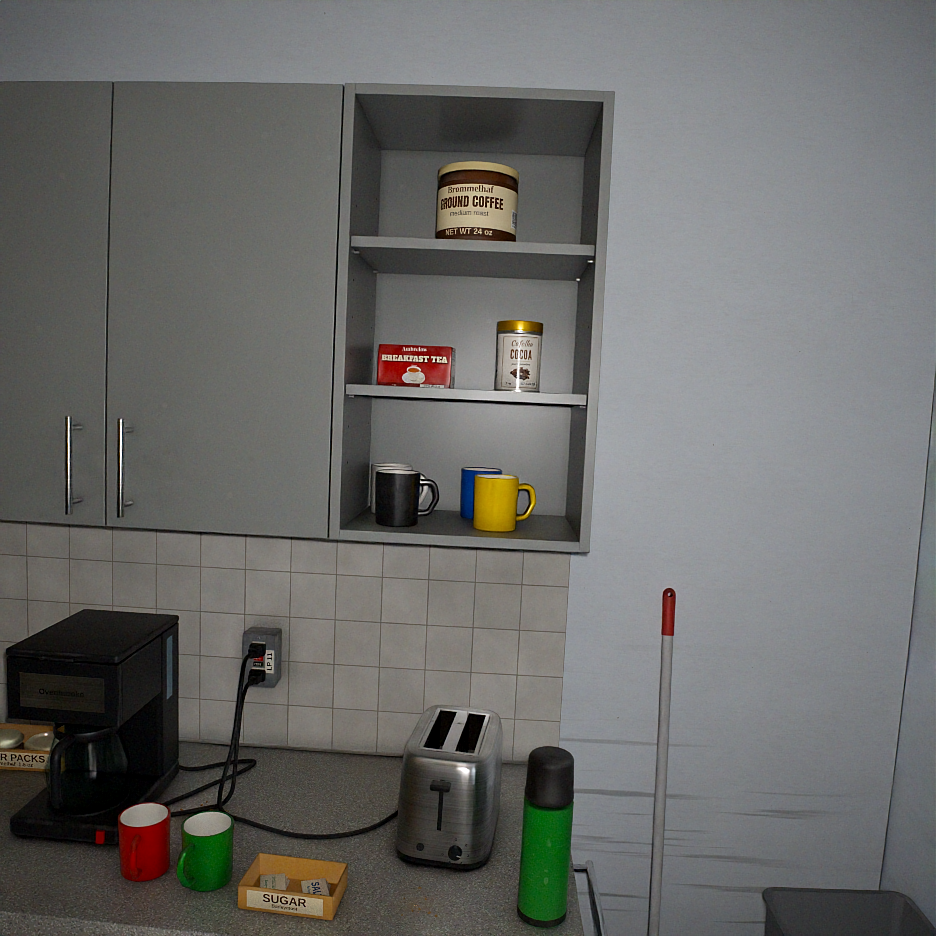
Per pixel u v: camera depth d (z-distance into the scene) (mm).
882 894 1512
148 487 1359
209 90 1297
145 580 1707
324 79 1610
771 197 1598
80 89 1304
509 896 1241
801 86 1576
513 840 1405
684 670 1689
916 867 1576
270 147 1301
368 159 1447
